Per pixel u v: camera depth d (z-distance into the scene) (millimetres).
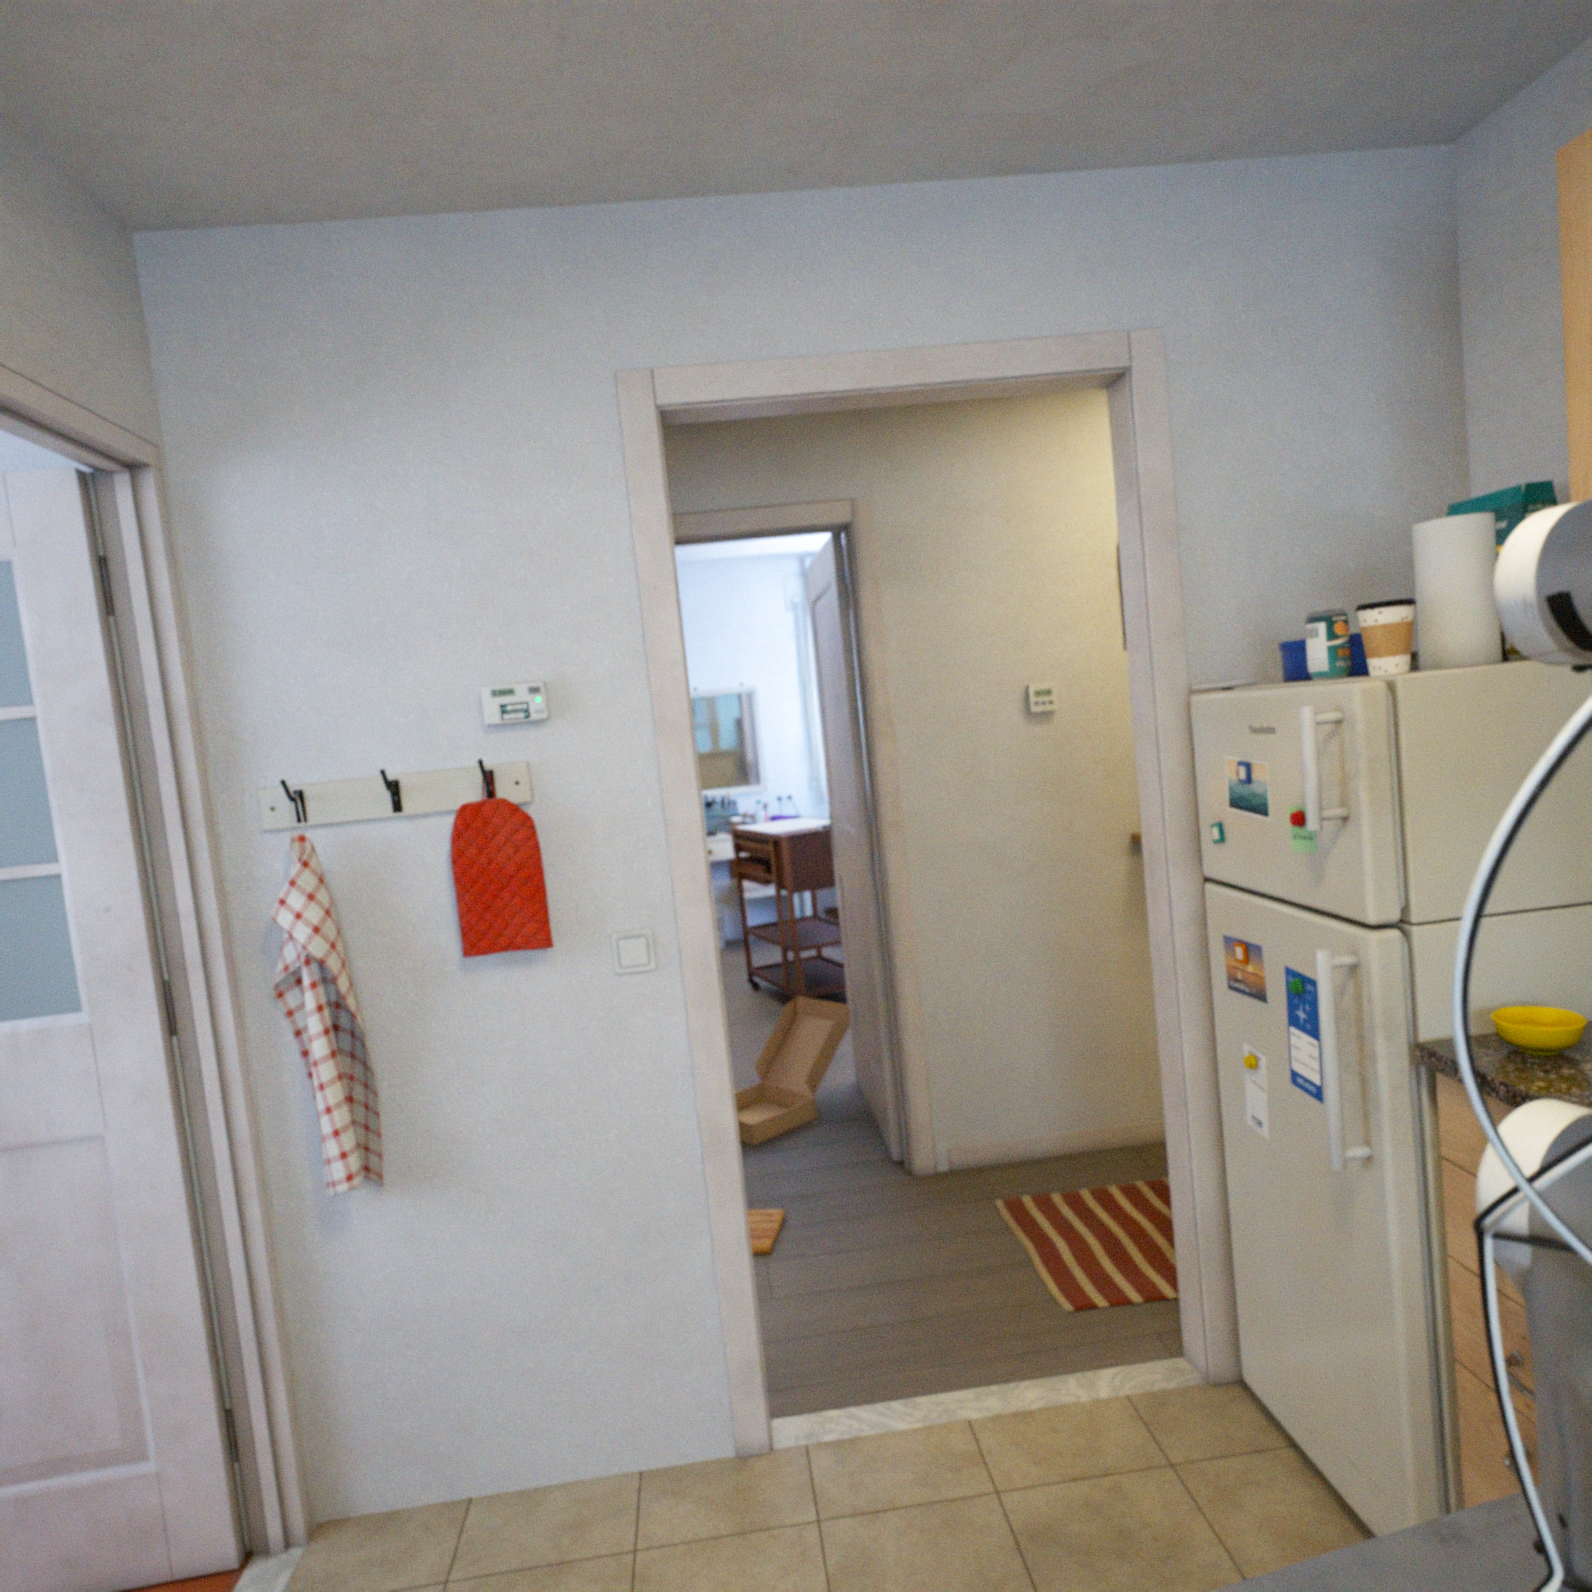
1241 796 1986
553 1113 2169
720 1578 1933
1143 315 2160
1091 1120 3525
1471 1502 1661
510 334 2063
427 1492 2199
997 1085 3491
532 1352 2198
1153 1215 3064
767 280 2096
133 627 1984
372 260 2034
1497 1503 957
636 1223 2198
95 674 1943
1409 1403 1697
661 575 2102
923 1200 3307
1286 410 2197
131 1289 2017
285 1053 2118
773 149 1930
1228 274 2169
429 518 2073
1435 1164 1673
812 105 1805
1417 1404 1697
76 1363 2018
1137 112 1936
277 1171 2132
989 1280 2817
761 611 7435
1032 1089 3501
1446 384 2221
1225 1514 1961
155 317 2009
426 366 2054
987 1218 3151
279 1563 2085
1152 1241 2923
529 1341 2196
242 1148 2063
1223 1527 1932
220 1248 2072
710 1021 2169
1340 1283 1838
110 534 1970
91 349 1805
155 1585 2065
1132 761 3456
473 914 2083
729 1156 2190
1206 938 2243
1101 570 3407
